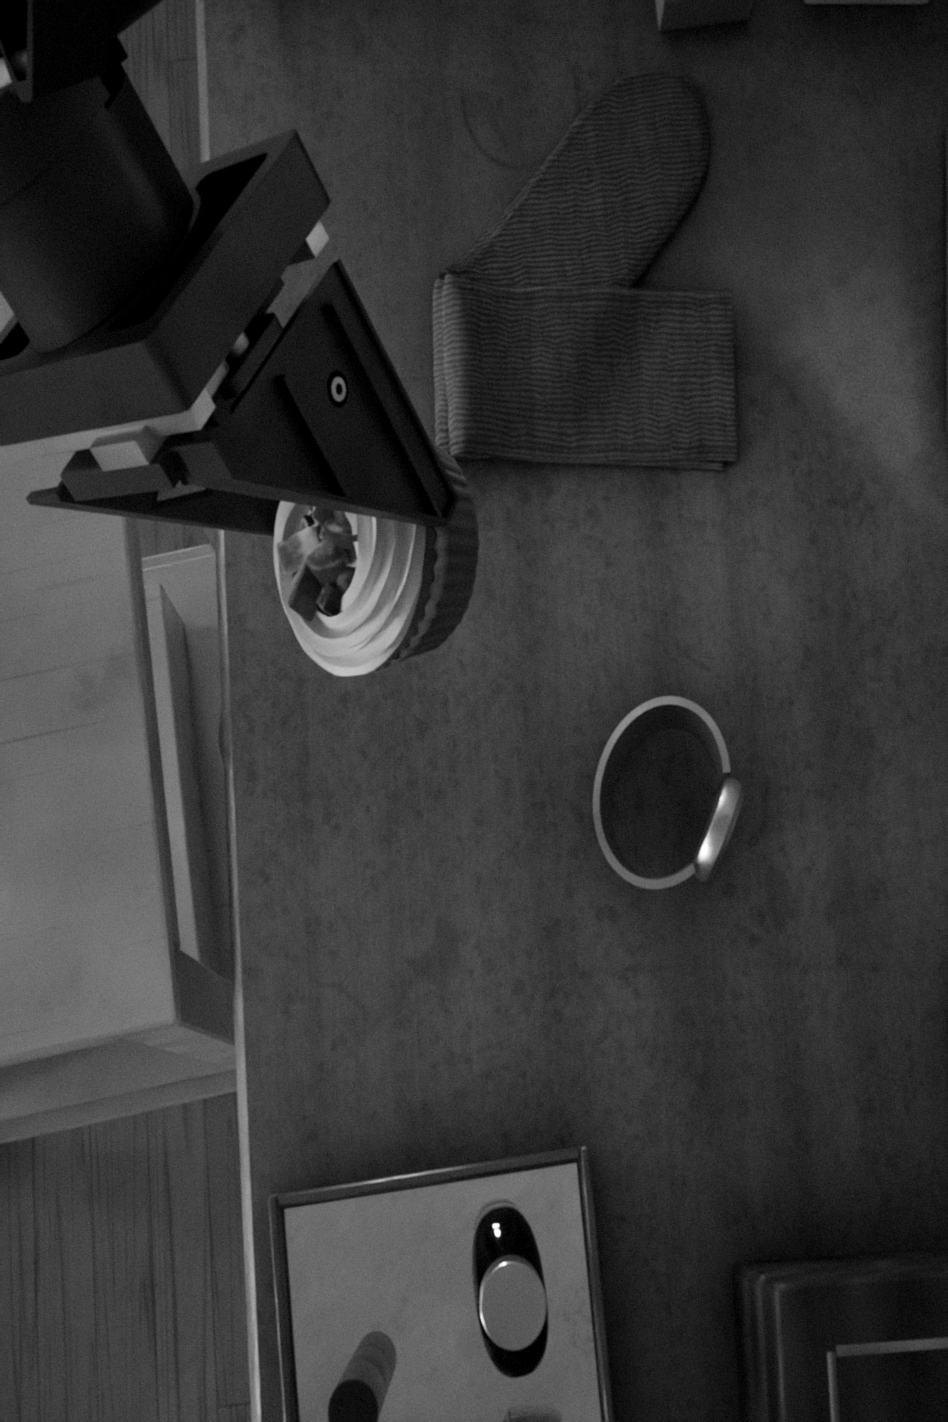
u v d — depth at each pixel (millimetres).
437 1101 685
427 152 752
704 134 747
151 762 710
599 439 724
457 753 708
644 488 727
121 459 421
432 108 756
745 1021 691
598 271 735
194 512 501
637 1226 677
